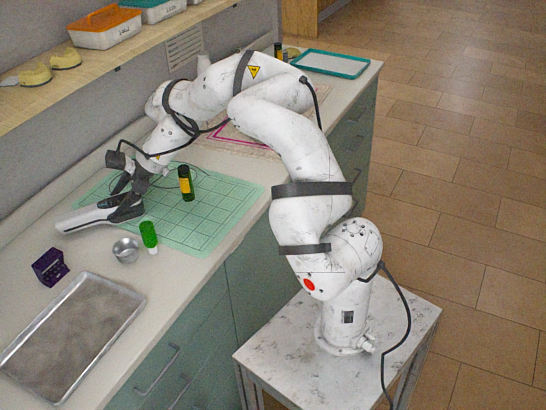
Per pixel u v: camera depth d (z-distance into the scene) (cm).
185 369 111.1
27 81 91.6
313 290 79.0
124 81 138.0
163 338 97.9
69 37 114.6
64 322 93.1
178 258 107.1
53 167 123.2
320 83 173.0
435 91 363.0
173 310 95.8
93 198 124.5
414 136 311.7
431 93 360.3
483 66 402.1
